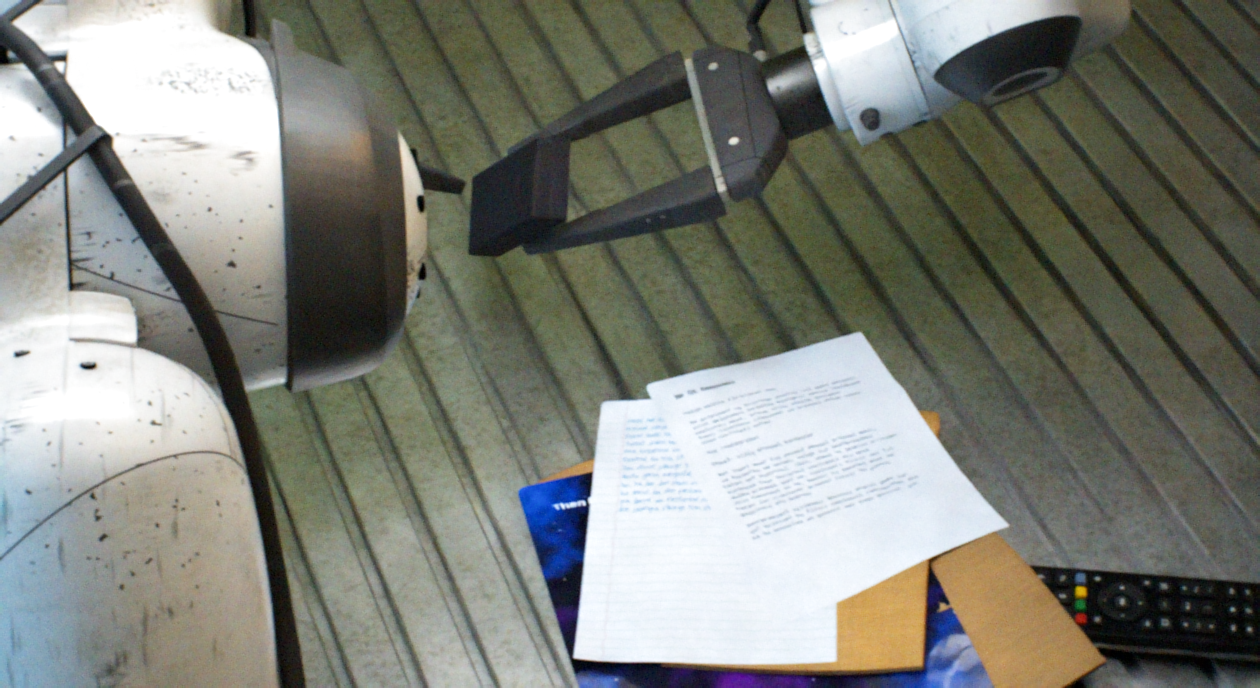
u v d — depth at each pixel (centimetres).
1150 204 161.6
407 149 75.6
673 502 142.8
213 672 66.9
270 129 72.2
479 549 141.9
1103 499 142.8
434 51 178.7
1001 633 132.3
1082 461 145.0
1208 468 144.6
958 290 156.2
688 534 140.9
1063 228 160.2
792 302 156.0
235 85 73.3
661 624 136.2
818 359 151.7
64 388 65.7
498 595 139.3
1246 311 153.8
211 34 76.9
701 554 139.8
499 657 136.0
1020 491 144.0
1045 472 144.5
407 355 155.6
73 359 66.9
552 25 178.4
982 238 159.7
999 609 133.2
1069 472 145.7
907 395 148.4
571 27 178.1
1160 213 160.9
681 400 148.9
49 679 64.7
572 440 147.9
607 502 143.5
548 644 137.6
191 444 66.3
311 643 137.3
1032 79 132.8
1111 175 163.8
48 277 69.6
